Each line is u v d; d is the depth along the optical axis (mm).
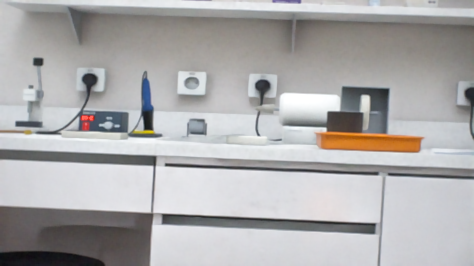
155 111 2557
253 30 2548
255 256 1956
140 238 2549
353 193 1940
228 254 1960
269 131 2537
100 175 1975
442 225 1928
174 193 1965
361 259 1941
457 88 2490
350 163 1936
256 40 2548
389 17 2388
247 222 2001
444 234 1929
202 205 1962
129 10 2460
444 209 1928
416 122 2509
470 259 1926
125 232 2551
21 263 2176
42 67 2590
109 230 2554
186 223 2010
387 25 2523
